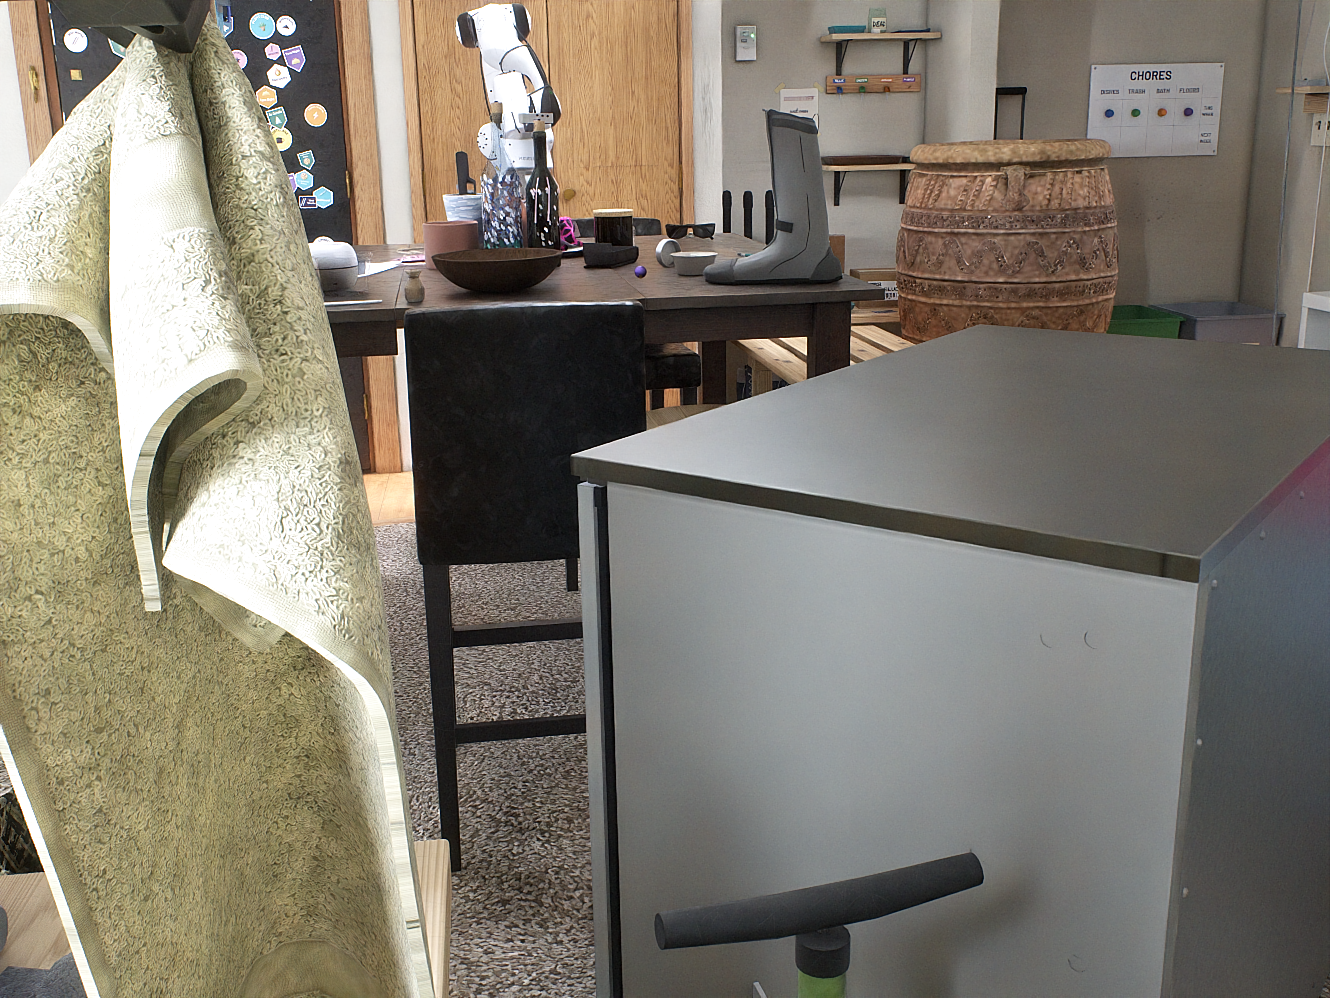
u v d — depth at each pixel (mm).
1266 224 5500
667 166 4798
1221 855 1228
